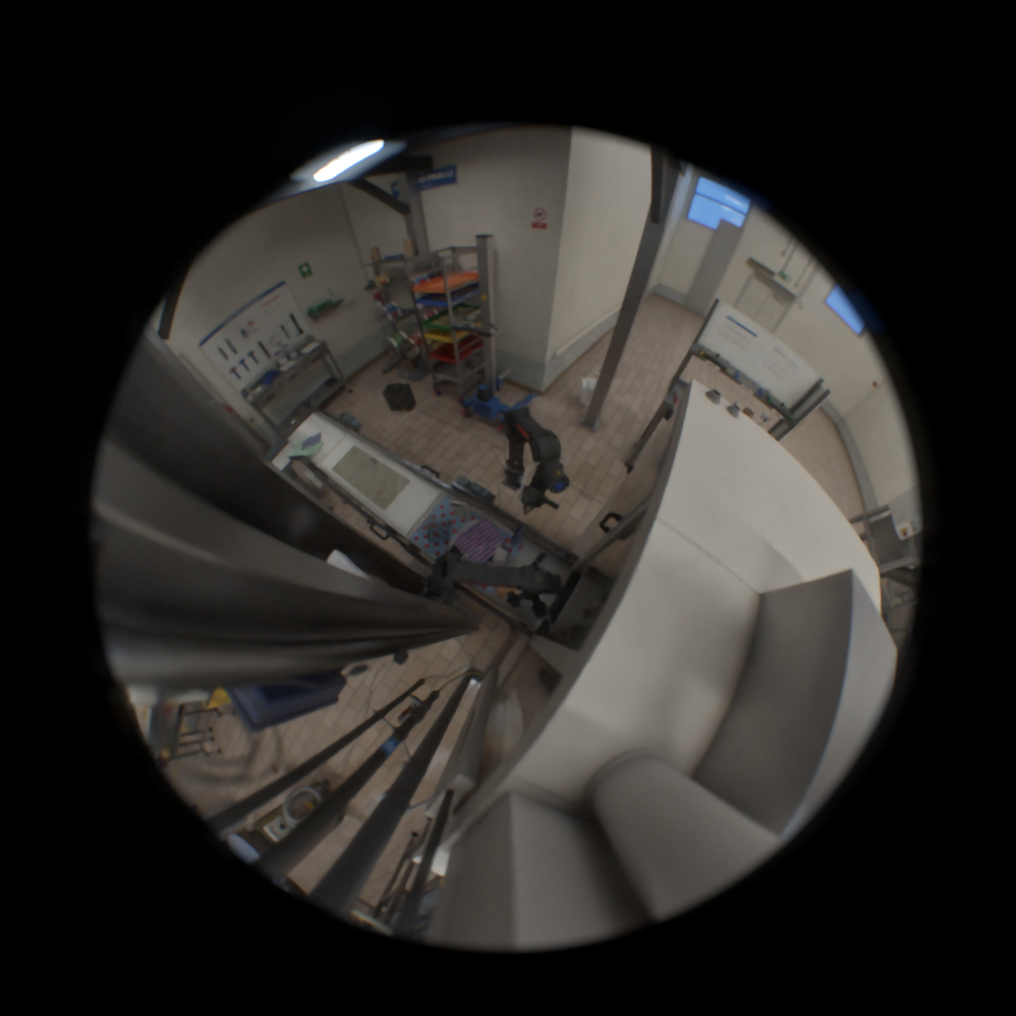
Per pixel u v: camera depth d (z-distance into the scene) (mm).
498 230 1133
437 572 648
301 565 312
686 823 100
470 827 216
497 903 68
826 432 3174
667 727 269
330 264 1488
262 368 1716
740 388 3166
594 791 230
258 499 414
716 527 385
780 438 1121
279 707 241
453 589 616
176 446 194
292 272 1220
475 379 2802
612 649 318
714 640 313
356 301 2160
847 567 340
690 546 372
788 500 415
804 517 398
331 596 327
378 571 1011
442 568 650
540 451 610
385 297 2078
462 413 2440
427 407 2620
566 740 272
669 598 341
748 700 238
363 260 1733
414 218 1077
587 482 2243
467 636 1773
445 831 231
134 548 58
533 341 2079
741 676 283
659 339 3541
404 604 647
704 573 354
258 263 832
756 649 283
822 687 127
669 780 172
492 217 1028
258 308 1206
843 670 107
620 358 1651
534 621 968
